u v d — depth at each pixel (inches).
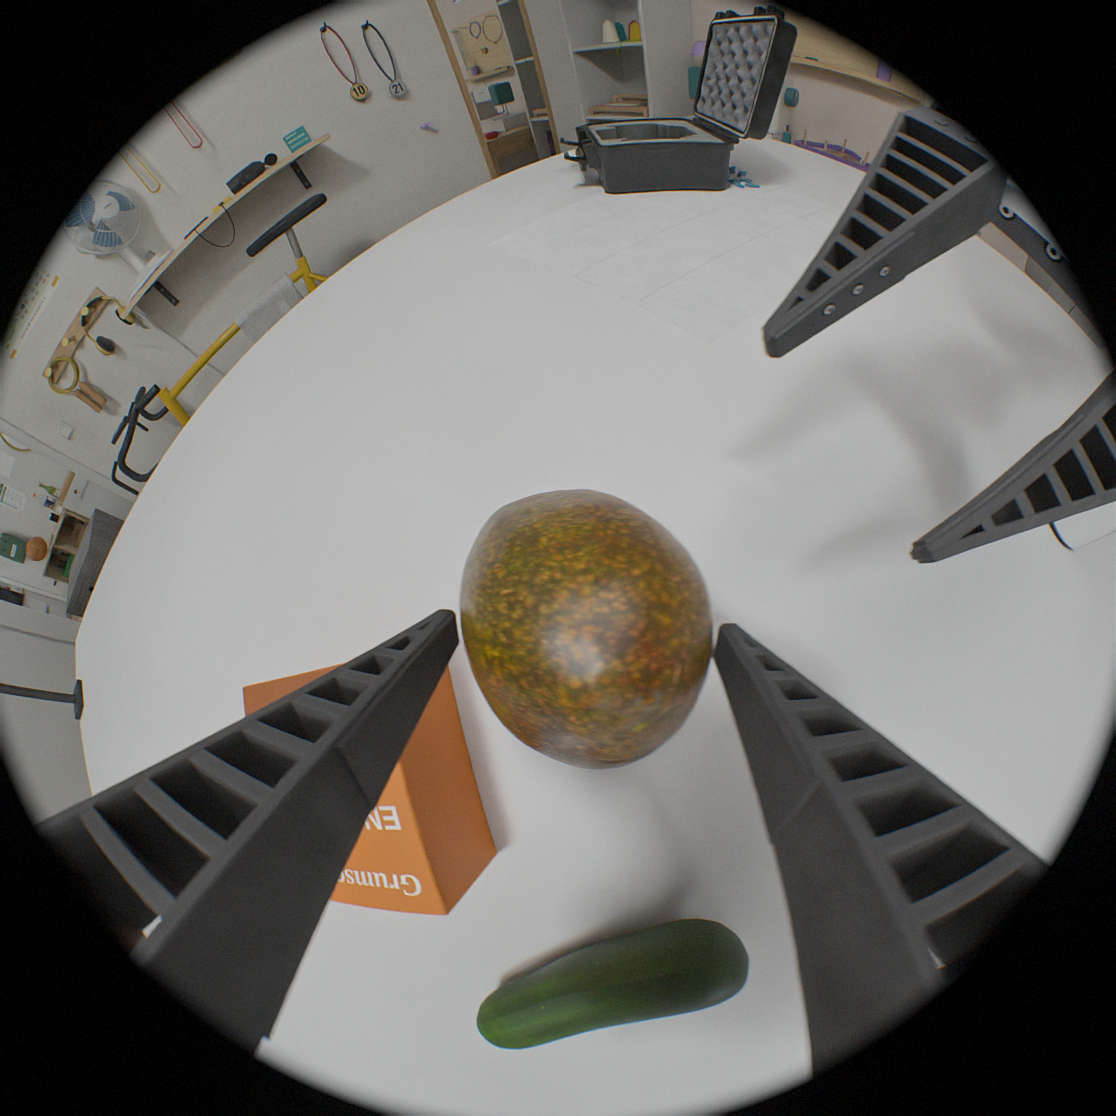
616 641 2.62
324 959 5.02
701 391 8.09
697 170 10.85
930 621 5.29
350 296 13.92
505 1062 3.39
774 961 3.70
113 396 24.67
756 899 4.44
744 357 8.20
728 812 5.25
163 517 12.49
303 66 12.17
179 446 14.42
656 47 19.59
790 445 7.21
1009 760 3.50
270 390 12.71
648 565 2.94
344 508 9.18
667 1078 2.58
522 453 8.48
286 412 11.64
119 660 10.57
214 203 19.83
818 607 6.07
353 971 4.86
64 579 54.64
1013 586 4.72
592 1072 3.02
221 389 14.85
